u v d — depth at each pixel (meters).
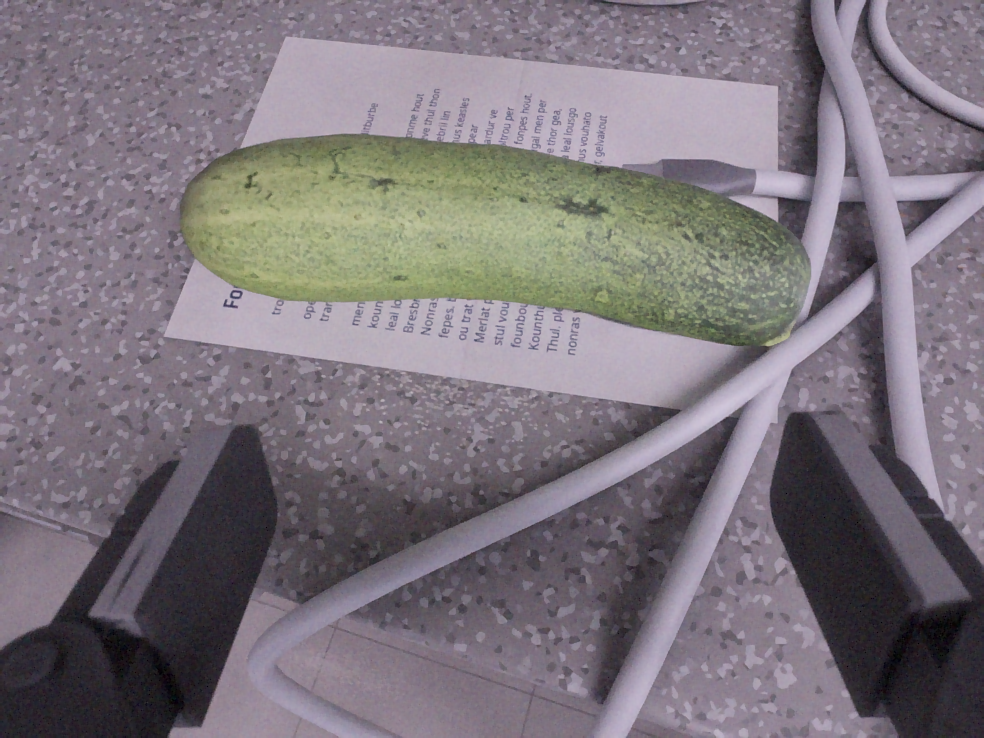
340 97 0.243
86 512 0.185
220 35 0.258
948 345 0.200
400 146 0.178
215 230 0.176
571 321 0.204
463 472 0.187
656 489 0.184
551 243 0.172
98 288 0.213
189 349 0.204
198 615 0.087
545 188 0.172
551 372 0.198
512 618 0.171
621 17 0.258
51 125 0.241
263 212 0.172
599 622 0.171
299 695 0.213
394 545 0.179
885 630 0.079
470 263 0.174
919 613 0.075
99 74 0.251
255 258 0.176
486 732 0.971
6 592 1.062
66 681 0.068
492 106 0.240
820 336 0.185
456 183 0.171
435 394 0.197
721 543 0.178
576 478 0.176
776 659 0.166
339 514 0.183
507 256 0.173
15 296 0.213
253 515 0.106
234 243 0.175
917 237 0.205
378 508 0.183
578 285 0.177
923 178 0.214
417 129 0.236
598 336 0.202
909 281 0.192
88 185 0.230
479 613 0.172
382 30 0.257
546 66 0.247
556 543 0.179
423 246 0.173
